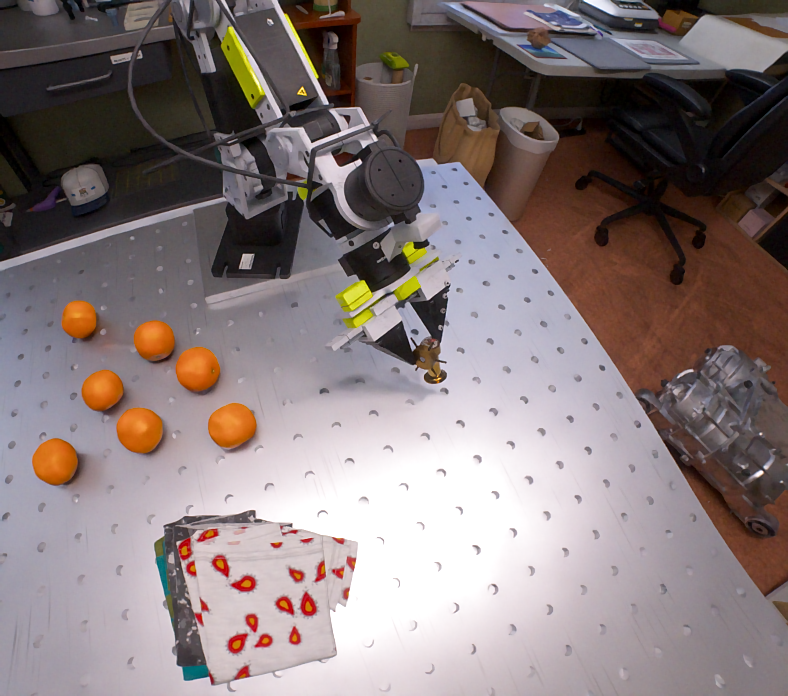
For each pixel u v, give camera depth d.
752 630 0.405
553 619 0.415
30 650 0.365
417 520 0.481
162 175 1.614
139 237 0.723
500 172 1.712
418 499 0.495
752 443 1.033
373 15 1.679
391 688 0.373
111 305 0.633
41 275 0.665
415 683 0.377
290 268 0.654
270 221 0.637
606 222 1.736
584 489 0.505
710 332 1.577
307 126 0.396
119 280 0.664
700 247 1.855
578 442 0.542
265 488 0.498
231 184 0.577
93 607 0.394
